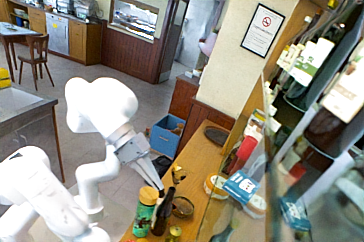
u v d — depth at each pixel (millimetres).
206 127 1722
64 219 408
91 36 3793
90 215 853
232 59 1541
